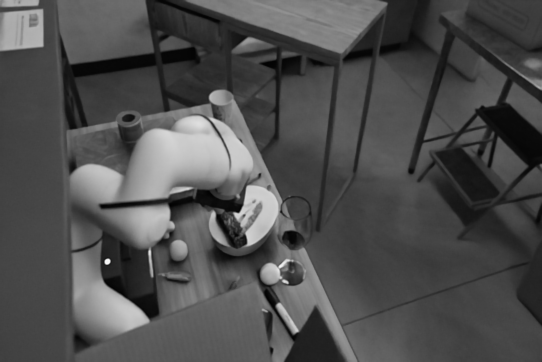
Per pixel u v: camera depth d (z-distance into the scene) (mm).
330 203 2611
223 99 1547
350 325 2094
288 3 2091
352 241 2426
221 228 1153
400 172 2807
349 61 3697
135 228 648
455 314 2154
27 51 846
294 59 3697
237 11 2021
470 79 3513
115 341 605
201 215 1293
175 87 2518
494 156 2933
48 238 558
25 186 616
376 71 3602
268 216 1185
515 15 1982
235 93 2496
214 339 656
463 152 2601
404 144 2993
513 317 2158
